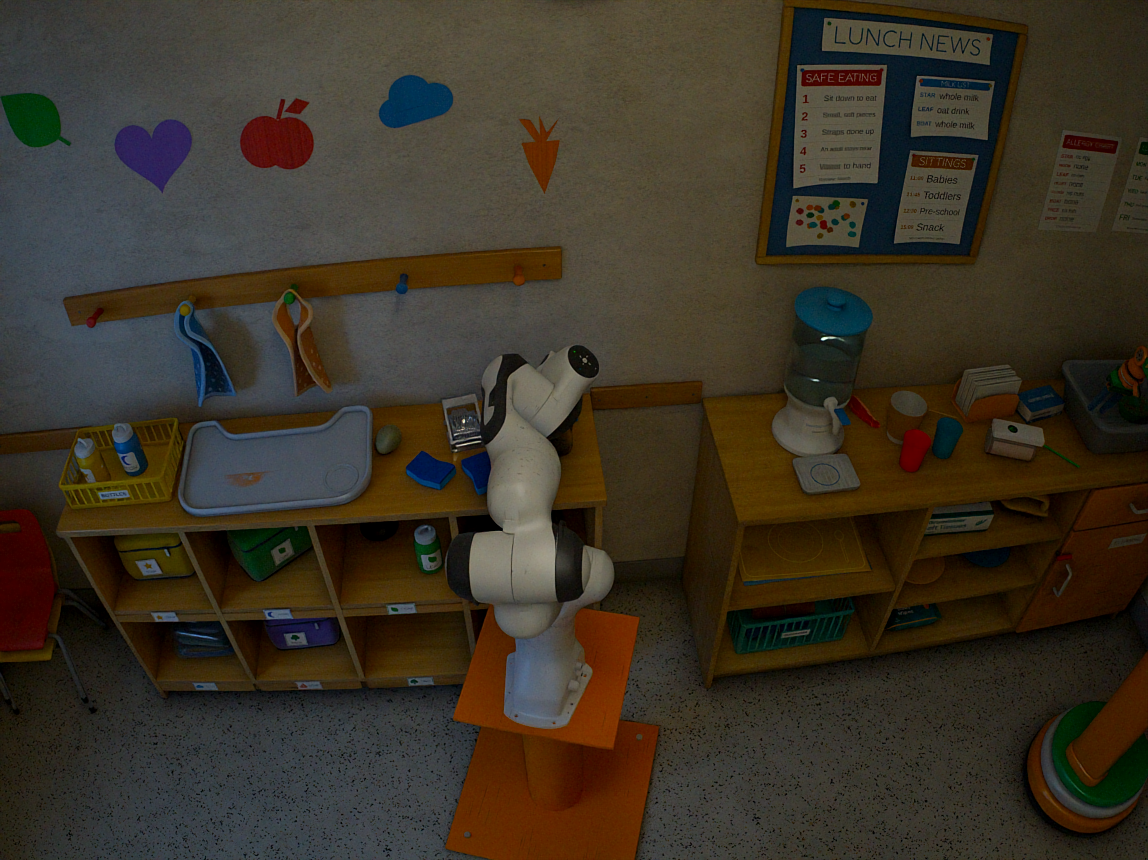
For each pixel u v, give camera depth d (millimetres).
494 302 2112
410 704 2541
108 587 2182
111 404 2172
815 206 1995
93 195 1759
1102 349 2412
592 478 2097
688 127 1848
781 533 2498
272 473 2066
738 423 2296
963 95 1809
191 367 2128
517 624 1388
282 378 2190
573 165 1887
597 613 2019
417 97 1734
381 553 2375
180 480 2028
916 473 2168
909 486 2135
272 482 2049
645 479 2575
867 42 1714
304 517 1999
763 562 2423
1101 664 2581
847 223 2033
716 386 2363
